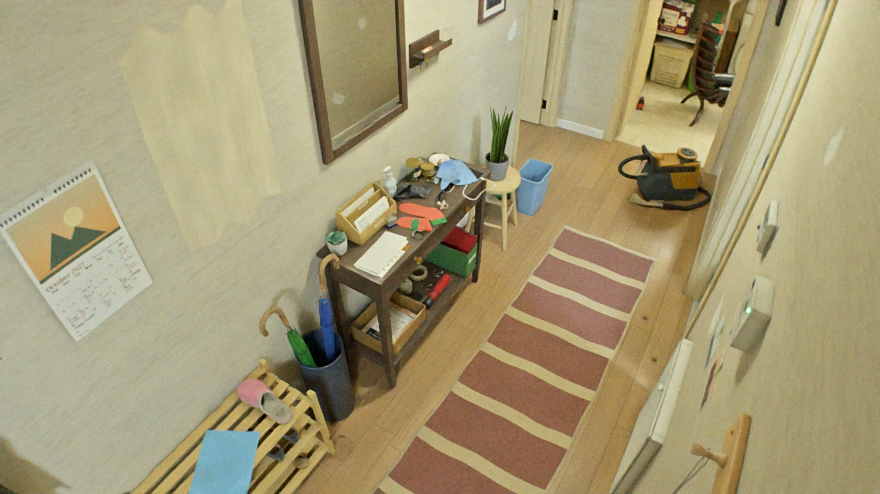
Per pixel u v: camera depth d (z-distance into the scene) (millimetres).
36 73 946
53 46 957
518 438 2300
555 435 2305
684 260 3212
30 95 951
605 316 2856
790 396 605
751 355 896
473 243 2816
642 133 4477
